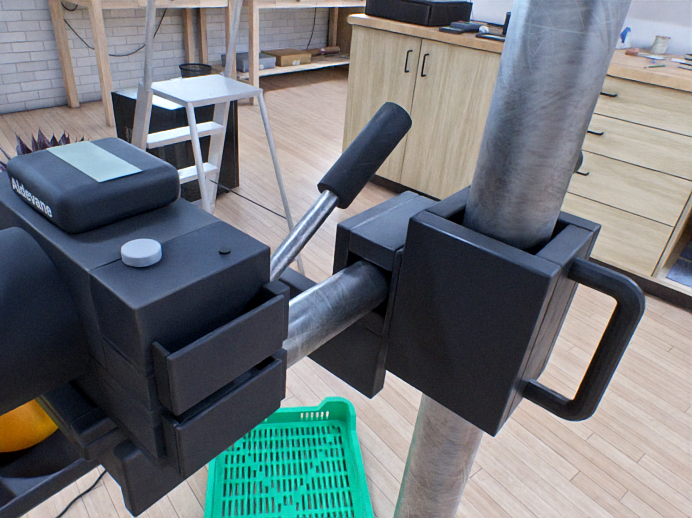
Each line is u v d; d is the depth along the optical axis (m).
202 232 0.181
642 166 2.100
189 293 0.156
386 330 0.398
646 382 1.803
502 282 0.315
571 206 2.329
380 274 0.382
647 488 1.428
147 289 0.150
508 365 0.334
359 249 0.386
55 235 0.171
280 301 0.176
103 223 0.176
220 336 0.159
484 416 0.363
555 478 1.431
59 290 0.172
